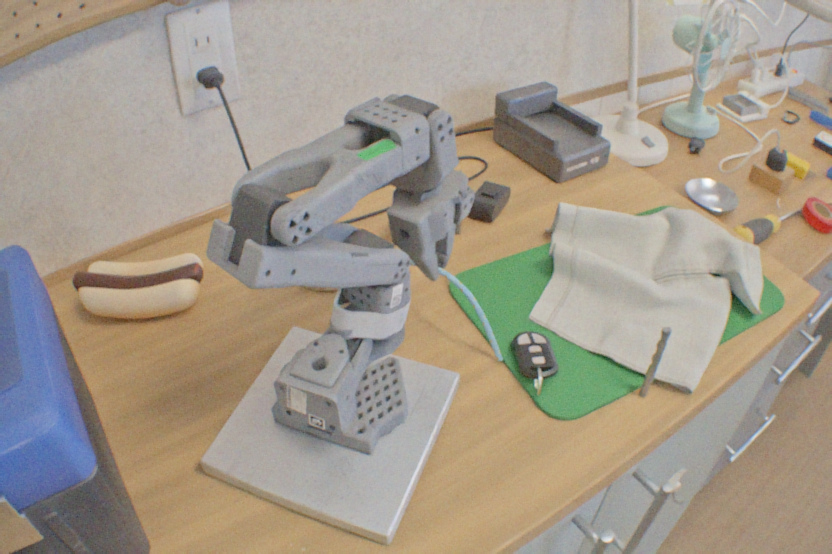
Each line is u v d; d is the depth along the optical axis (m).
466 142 0.864
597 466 0.476
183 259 0.596
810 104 1.157
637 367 0.539
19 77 0.485
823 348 1.544
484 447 0.491
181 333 0.581
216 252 0.355
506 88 0.888
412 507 0.450
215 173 0.698
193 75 0.606
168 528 0.425
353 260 0.394
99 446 0.382
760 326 0.593
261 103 0.682
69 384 0.360
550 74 0.923
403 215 0.466
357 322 0.461
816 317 0.819
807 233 0.807
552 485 0.464
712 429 0.705
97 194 0.619
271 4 0.617
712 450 0.794
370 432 0.460
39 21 0.450
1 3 0.404
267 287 0.349
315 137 0.752
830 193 0.898
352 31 0.694
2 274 0.367
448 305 0.615
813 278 0.844
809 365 1.607
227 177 0.710
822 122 1.087
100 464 0.339
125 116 0.591
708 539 1.268
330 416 0.432
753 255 0.676
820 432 1.472
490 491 0.461
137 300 0.565
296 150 0.383
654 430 0.501
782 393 1.586
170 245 0.685
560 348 0.567
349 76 0.729
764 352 0.586
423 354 0.566
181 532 0.423
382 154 0.381
